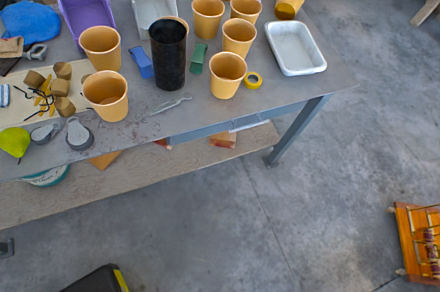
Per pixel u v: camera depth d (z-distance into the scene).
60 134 0.723
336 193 1.666
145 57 0.832
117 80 0.732
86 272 1.294
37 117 0.737
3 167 0.662
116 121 0.762
